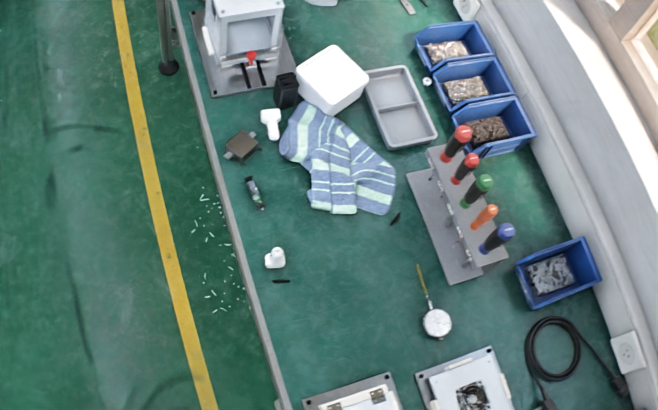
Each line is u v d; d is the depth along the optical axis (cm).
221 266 189.5
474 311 111.7
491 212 98.3
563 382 108.4
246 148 114.6
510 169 126.4
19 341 168.1
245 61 124.0
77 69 210.5
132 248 187.0
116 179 195.5
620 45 108.4
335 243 112.8
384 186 119.2
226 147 115.2
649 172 102.0
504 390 103.2
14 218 183.7
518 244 119.2
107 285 180.7
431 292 111.9
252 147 115.0
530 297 110.6
